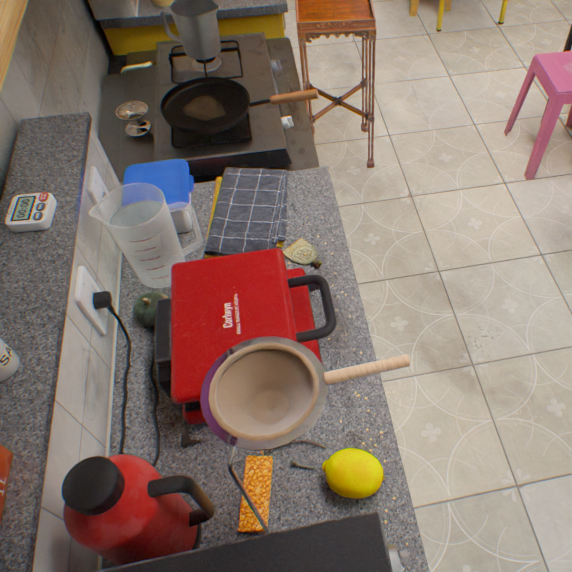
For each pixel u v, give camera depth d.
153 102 1.657
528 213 2.521
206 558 0.578
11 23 0.588
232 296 0.968
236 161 1.435
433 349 2.094
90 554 0.800
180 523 0.754
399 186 2.616
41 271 0.868
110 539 0.639
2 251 0.891
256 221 1.196
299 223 1.236
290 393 0.632
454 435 1.893
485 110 2.972
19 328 0.806
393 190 2.600
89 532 0.634
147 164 1.206
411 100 3.016
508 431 1.905
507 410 1.951
